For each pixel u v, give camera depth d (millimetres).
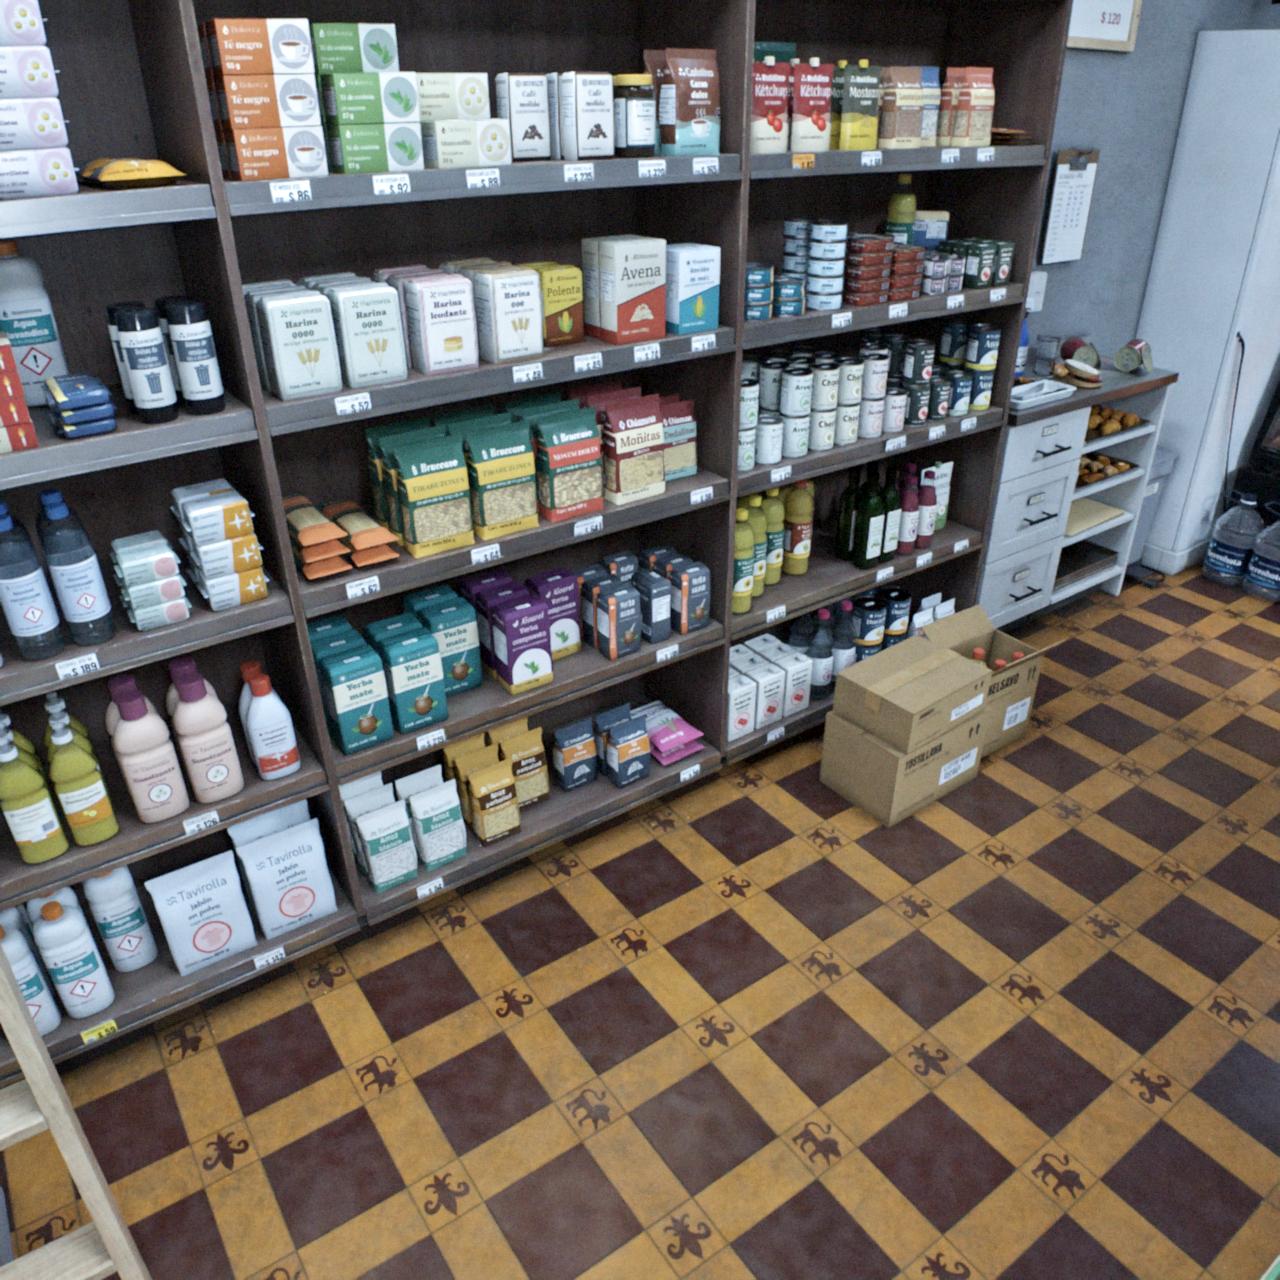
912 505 2700
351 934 2197
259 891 1967
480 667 2160
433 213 1947
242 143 1413
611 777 2481
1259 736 2828
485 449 1882
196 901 1896
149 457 1492
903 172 2624
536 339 1828
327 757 1901
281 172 1460
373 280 1815
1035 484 3007
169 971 1951
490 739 2375
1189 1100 1793
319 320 1583
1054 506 3139
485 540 1941
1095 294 3387
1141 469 3402
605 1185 1676
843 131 2068
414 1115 1797
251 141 1419
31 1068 1164
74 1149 1215
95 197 1319
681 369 2259
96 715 1958
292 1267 1550
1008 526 3027
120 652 1593
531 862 2403
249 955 1990
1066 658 3239
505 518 1949
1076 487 3234
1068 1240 1572
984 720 2580
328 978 2085
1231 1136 1725
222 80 1372
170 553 1600
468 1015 1999
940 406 2595
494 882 2343
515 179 1657
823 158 2015
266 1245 1581
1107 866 2360
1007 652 2819
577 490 2027
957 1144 1731
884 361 2397
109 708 1733
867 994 2035
